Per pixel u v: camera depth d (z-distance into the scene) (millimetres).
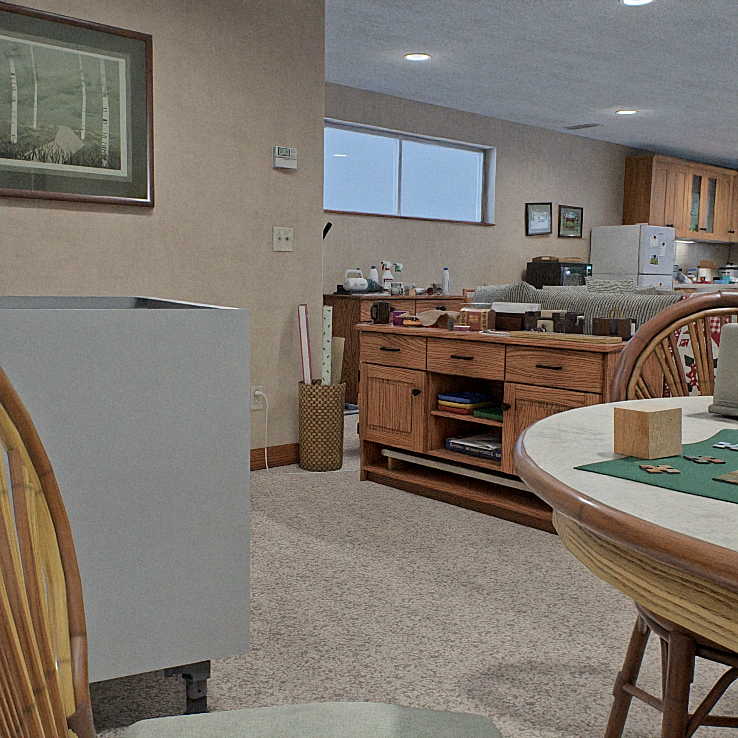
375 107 6398
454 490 3415
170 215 3608
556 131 7913
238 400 1688
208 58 3657
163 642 1673
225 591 1721
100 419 1571
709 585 644
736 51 5098
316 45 4034
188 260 3686
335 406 3988
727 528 632
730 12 4364
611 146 8540
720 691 1199
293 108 3980
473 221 7438
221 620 1724
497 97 6502
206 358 1649
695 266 9917
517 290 3812
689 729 1209
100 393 1566
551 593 2508
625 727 1762
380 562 2756
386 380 3648
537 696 1887
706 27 4628
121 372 1579
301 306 3917
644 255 7976
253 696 1866
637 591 718
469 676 1977
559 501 747
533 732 1737
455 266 7163
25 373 1503
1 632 665
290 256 4050
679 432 879
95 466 1576
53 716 716
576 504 720
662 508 685
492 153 7403
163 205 3582
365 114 6339
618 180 8683
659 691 1920
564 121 7442
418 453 3692
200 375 1648
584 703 1860
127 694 1866
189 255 3687
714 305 1600
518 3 4277
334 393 3976
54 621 790
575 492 736
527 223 7714
